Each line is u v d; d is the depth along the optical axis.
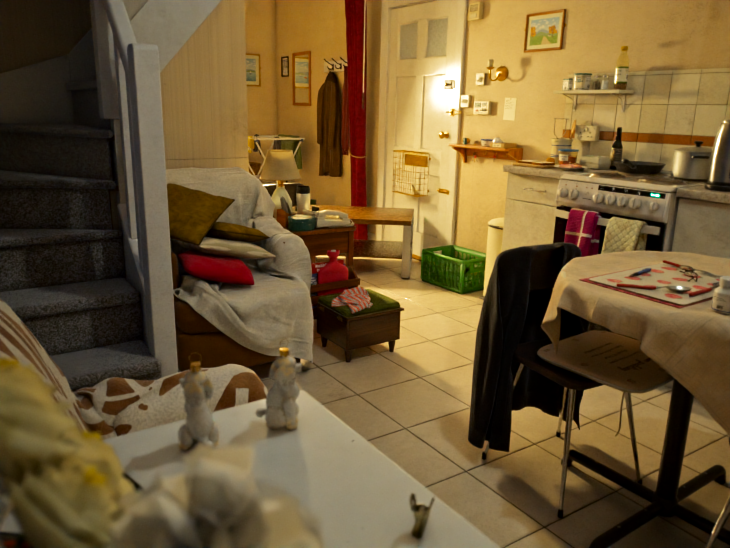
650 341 1.484
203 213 2.862
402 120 5.217
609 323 1.576
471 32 4.405
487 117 4.377
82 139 2.433
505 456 2.304
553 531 1.897
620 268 1.920
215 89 3.383
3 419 0.230
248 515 0.195
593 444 2.398
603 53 3.557
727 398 1.439
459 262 4.273
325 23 6.014
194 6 2.396
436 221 5.010
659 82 3.293
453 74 4.614
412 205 5.228
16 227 2.422
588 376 1.894
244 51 3.423
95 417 1.381
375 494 0.610
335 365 3.087
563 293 1.723
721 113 3.050
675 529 1.917
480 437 2.202
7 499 0.321
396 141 5.323
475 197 4.579
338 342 3.133
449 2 4.555
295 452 0.681
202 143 3.411
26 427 0.239
